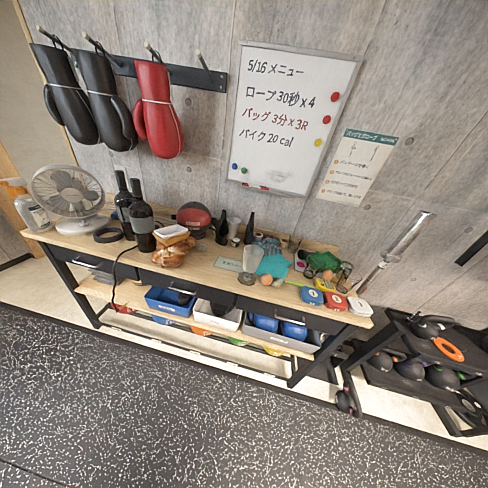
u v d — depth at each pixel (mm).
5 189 1292
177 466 746
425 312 1041
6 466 680
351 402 969
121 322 1231
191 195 928
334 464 824
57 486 662
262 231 946
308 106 625
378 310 1108
